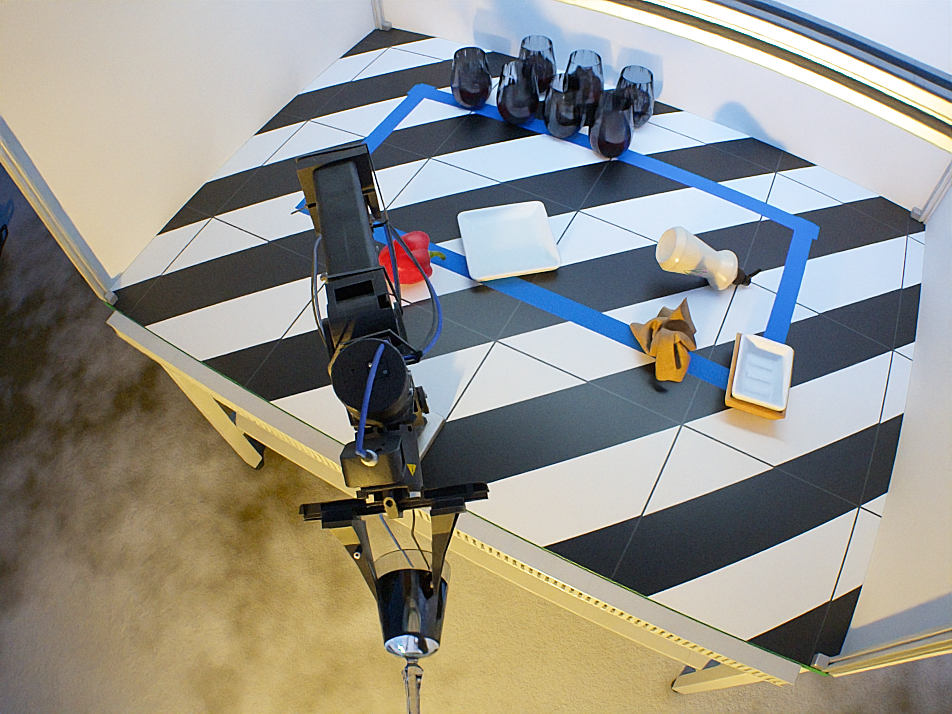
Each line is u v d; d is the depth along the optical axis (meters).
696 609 0.800
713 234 1.113
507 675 1.523
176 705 1.469
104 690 1.476
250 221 1.163
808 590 0.800
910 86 0.173
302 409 0.965
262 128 1.302
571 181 1.183
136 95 0.958
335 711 1.479
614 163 1.206
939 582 0.579
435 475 0.909
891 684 1.421
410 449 0.580
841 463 0.891
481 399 0.966
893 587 0.691
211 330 1.043
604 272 1.075
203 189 1.216
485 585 1.643
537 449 0.924
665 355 0.931
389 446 0.507
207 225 1.165
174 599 1.622
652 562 0.836
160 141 1.063
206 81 1.094
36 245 2.330
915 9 0.832
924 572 0.626
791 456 0.901
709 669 1.221
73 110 0.851
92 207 0.982
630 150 1.224
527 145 1.235
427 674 1.529
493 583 1.645
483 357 1.001
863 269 1.072
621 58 1.260
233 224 1.161
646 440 0.925
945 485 0.669
